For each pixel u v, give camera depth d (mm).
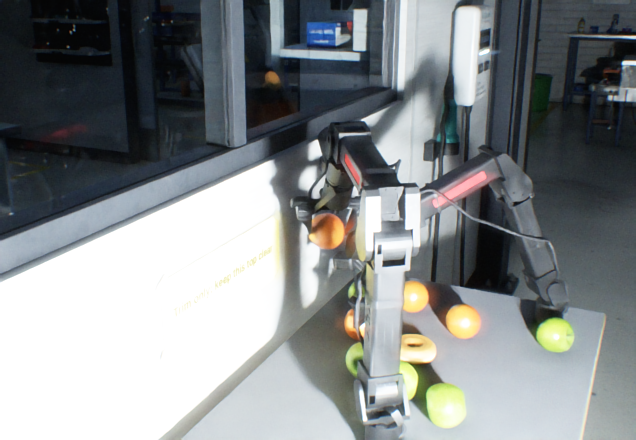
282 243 1604
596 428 2519
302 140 1674
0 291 900
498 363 1468
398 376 1154
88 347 1063
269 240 1536
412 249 1088
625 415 2594
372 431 1165
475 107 3162
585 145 6800
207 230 1317
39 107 6431
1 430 932
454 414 1222
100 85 6048
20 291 930
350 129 1252
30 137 6582
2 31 6385
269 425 1265
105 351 1100
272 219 1536
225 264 1383
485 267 3695
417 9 2247
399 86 2237
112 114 6074
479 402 1333
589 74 8898
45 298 972
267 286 1565
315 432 1245
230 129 1410
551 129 7526
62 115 6332
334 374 1428
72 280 1014
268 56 2195
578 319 1657
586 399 1342
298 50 2493
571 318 1662
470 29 2584
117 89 5978
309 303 1785
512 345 1540
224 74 1382
